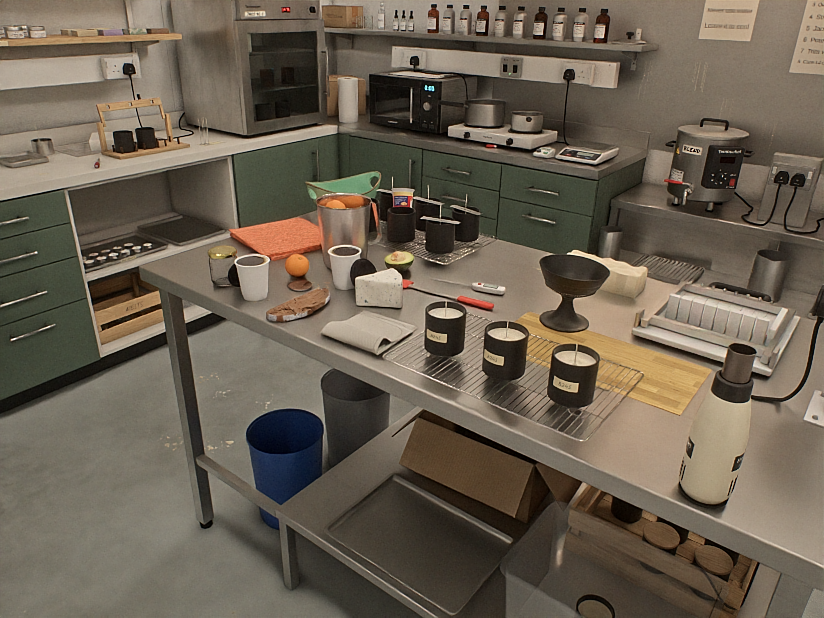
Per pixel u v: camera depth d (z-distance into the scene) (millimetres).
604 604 1402
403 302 1512
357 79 3582
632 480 965
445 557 1603
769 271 2416
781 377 1238
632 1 2950
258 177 3208
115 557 1956
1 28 2562
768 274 2422
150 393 2758
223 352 3083
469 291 1575
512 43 3140
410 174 3290
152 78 3240
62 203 2490
